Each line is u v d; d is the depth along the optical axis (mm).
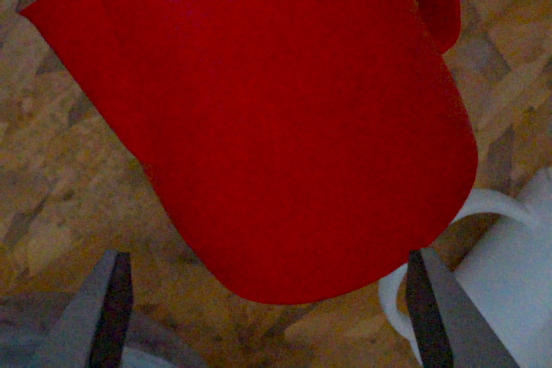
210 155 223
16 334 261
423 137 233
